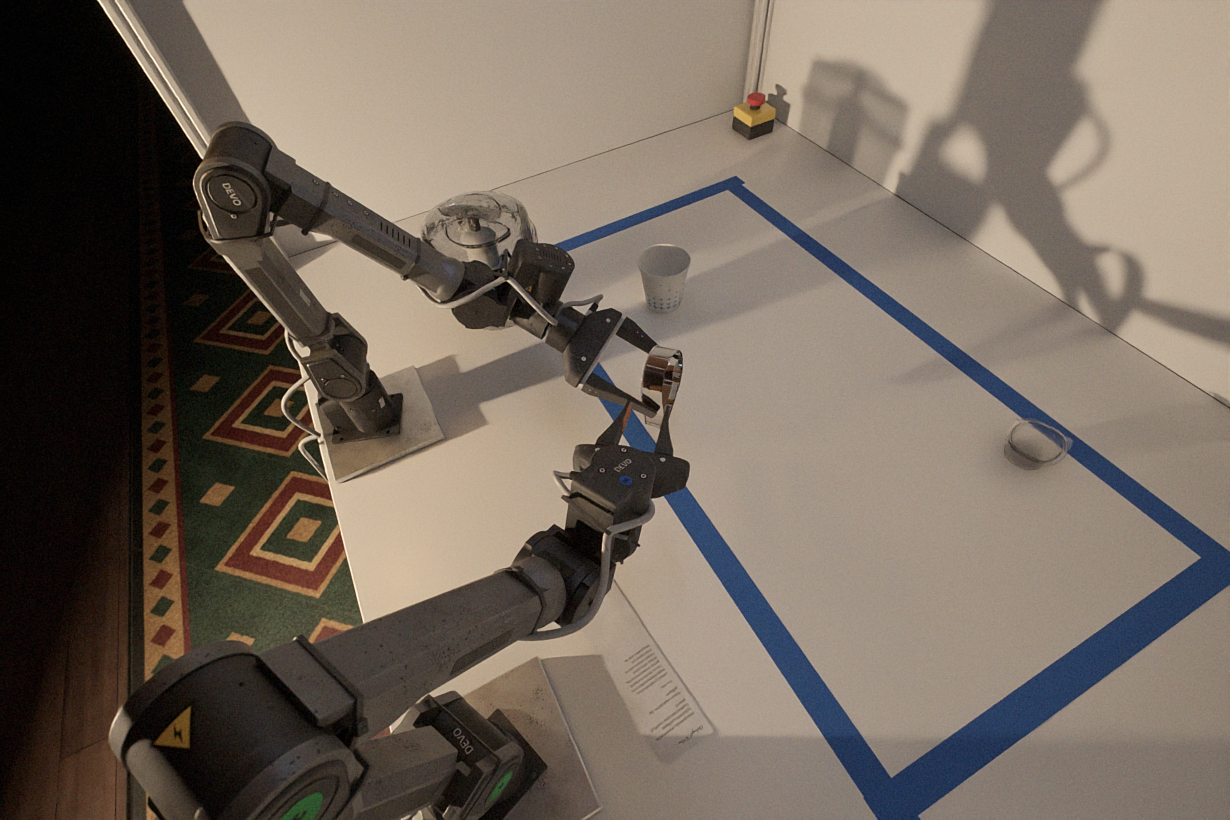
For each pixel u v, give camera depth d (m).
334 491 0.830
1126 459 0.775
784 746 0.601
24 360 2.230
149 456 1.895
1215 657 0.624
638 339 0.801
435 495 0.815
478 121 1.167
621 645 0.673
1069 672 0.625
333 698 0.268
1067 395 0.845
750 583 0.708
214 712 0.243
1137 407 0.824
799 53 1.244
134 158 3.164
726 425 0.854
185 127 0.931
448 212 0.899
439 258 0.698
